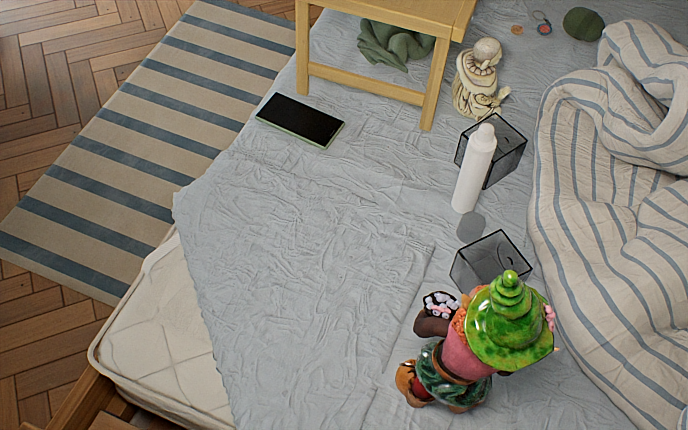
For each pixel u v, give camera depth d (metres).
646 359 0.807
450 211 1.012
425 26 0.913
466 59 1.086
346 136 1.095
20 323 1.459
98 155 1.730
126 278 1.527
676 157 0.851
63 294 1.503
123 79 1.895
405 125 1.113
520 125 1.121
